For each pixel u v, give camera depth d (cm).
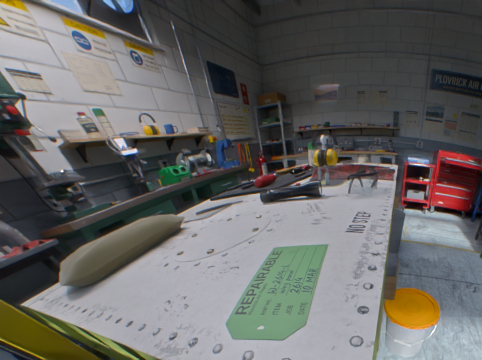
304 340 10.7
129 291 13.4
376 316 12.2
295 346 10.3
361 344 10.7
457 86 174.0
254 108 186.5
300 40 141.5
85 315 10.6
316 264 16.0
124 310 11.4
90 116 51.4
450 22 117.5
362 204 29.8
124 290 13.5
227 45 106.3
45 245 40.4
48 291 13.2
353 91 195.8
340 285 14.2
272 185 44.3
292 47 147.5
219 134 156.3
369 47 149.1
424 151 257.0
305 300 12.9
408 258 181.5
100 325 9.9
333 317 12.0
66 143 43.5
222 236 21.4
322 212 26.5
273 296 13.1
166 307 11.9
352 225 22.6
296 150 268.2
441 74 165.8
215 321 11.2
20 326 13.5
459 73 160.5
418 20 120.7
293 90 192.8
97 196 70.5
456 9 106.5
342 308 12.5
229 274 15.1
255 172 245.5
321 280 14.5
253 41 134.0
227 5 86.9
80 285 12.9
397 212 171.5
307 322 11.6
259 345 10.2
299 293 13.4
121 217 66.4
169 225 22.4
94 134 53.6
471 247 212.7
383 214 25.9
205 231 23.7
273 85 184.7
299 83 185.5
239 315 11.7
